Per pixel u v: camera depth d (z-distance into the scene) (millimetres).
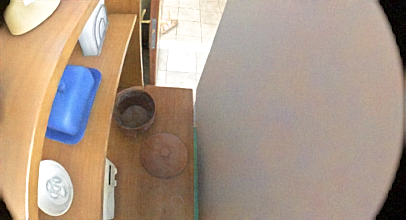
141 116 876
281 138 288
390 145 92
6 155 101
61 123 302
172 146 820
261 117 362
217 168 616
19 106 124
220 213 534
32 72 142
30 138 116
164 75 2091
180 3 2768
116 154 785
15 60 143
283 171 269
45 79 142
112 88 416
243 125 445
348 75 155
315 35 208
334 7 161
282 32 290
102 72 429
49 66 149
